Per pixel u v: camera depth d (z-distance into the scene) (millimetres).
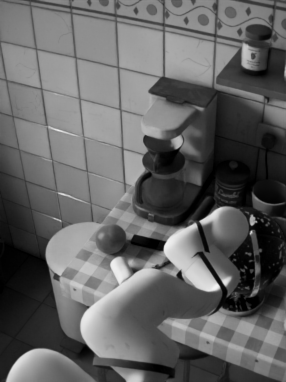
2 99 2069
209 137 1632
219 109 1668
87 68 1801
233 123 1675
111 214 1696
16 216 2480
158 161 1568
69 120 1977
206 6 1486
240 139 1698
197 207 1711
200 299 929
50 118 2014
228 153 1750
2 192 2421
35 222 2440
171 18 1556
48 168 2183
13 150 2217
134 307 827
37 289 2467
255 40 1308
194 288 925
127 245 1604
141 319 817
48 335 2291
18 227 2525
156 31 1603
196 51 1585
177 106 1554
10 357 2213
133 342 787
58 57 1827
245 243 1267
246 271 1272
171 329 1420
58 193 2247
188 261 1009
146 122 1500
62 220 2345
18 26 1823
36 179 2259
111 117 1881
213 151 1711
